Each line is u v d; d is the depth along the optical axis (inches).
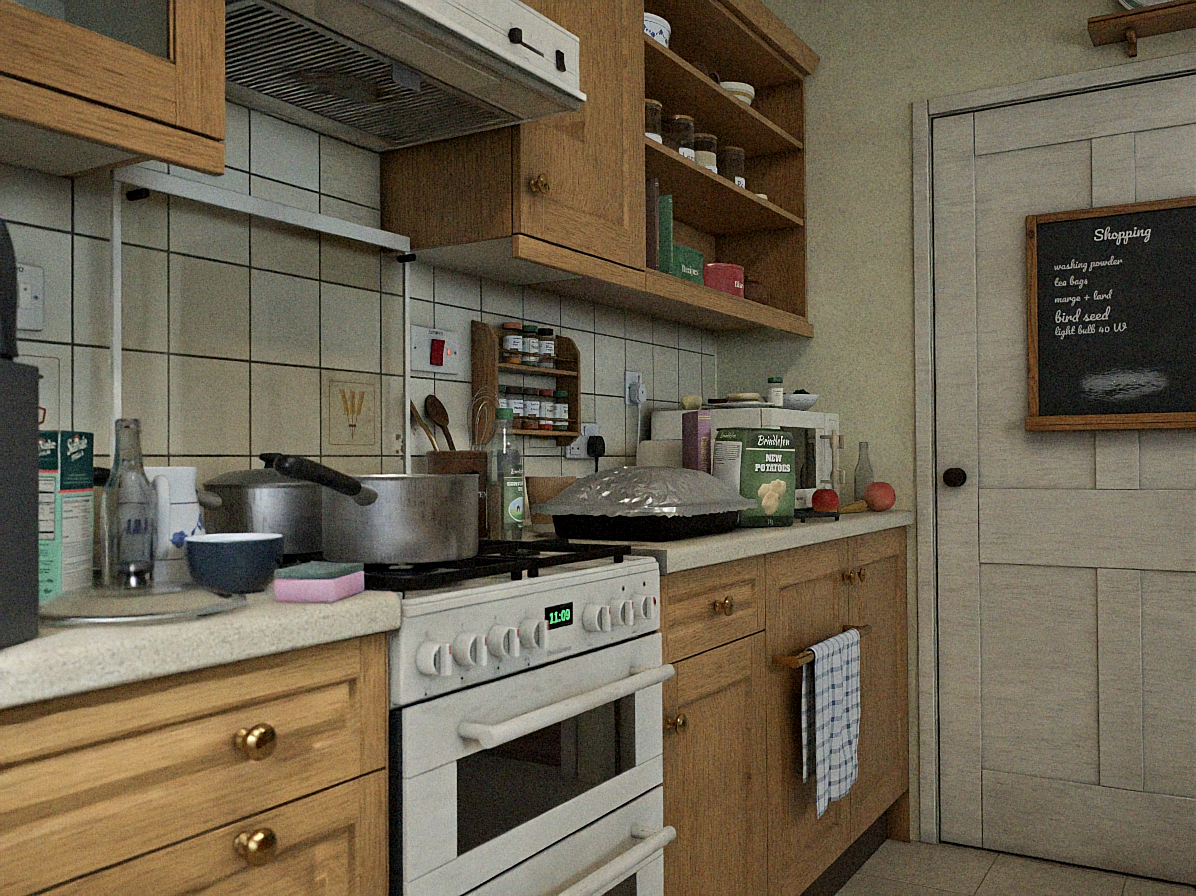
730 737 75.23
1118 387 105.14
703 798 71.38
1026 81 109.51
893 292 117.05
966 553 112.95
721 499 77.34
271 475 56.14
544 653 54.44
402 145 75.87
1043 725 109.15
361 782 43.80
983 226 112.62
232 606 39.02
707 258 124.17
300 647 40.15
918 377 114.94
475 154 73.47
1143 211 103.89
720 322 118.33
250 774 38.96
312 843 41.89
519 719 48.57
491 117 69.84
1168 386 102.87
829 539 91.25
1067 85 107.43
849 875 104.41
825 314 121.06
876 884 103.37
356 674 43.70
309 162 71.84
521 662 52.70
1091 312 106.46
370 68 60.99
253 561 44.14
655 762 64.15
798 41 114.48
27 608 33.26
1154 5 99.60
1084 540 107.00
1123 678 105.07
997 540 111.33
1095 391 106.21
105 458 58.70
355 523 50.24
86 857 33.41
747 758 78.23
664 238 97.38
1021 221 110.65
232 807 38.23
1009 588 110.98
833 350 120.54
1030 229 109.22
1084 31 107.23
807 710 84.37
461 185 74.09
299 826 40.92
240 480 55.57
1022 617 110.29
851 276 119.52
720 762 73.75
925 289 114.63
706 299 96.31
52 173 55.98
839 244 120.27
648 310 108.50
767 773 80.83
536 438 94.52
